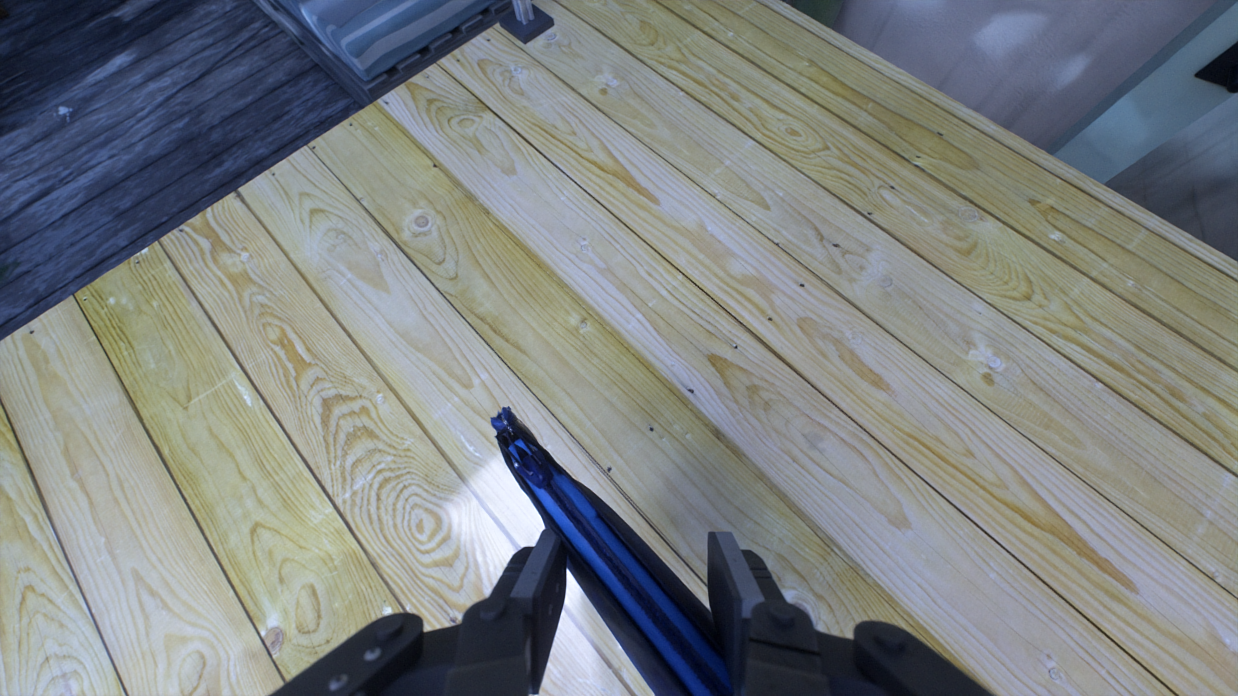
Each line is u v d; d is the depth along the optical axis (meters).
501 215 0.535
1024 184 0.528
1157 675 0.356
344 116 1.806
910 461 0.420
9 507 0.431
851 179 0.538
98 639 0.388
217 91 1.881
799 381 0.451
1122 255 0.490
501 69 0.624
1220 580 0.377
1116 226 0.504
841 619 0.376
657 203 0.535
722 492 0.415
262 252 0.527
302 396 0.462
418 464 0.433
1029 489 0.408
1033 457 0.418
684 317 0.480
